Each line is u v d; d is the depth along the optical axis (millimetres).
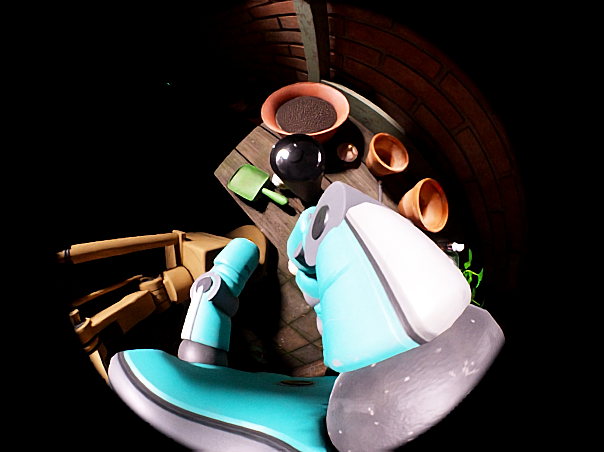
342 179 351
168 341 835
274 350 1389
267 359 1437
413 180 305
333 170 353
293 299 1273
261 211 399
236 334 1473
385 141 249
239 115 756
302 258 55
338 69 201
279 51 196
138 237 263
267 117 282
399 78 103
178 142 1452
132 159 990
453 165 162
